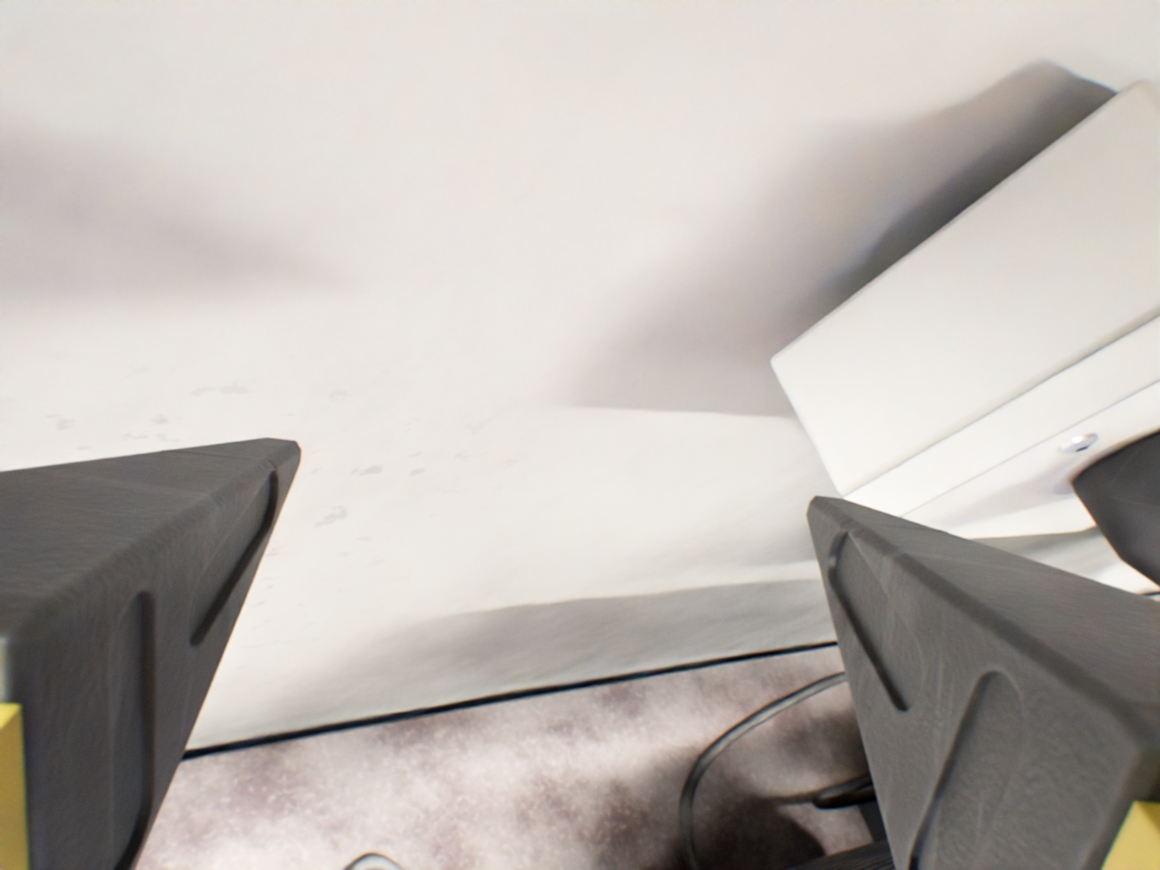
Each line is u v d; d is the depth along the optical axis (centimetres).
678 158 14.9
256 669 33.0
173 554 6.9
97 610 5.7
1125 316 14.7
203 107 11.6
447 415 20.3
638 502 28.8
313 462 20.5
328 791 39.2
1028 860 6.3
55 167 11.8
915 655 8.3
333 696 39.5
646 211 15.9
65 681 5.4
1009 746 6.8
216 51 11.0
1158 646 6.9
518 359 19.1
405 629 33.9
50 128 11.3
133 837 7.3
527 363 19.3
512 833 42.2
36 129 11.3
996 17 14.2
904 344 17.5
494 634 38.1
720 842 47.5
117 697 6.5
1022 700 6.5
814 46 13.6
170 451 9.5
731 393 23.5
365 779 40.2
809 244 18.3
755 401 24.4
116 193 12.4
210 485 8.2
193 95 11.4
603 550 32.2
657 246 16.9
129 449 18.0
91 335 14.8
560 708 47.1
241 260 14.2
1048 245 15.6
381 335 16.9
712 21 12.6
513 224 15.2
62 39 10.4
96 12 10.2
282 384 17.5
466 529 26.7
